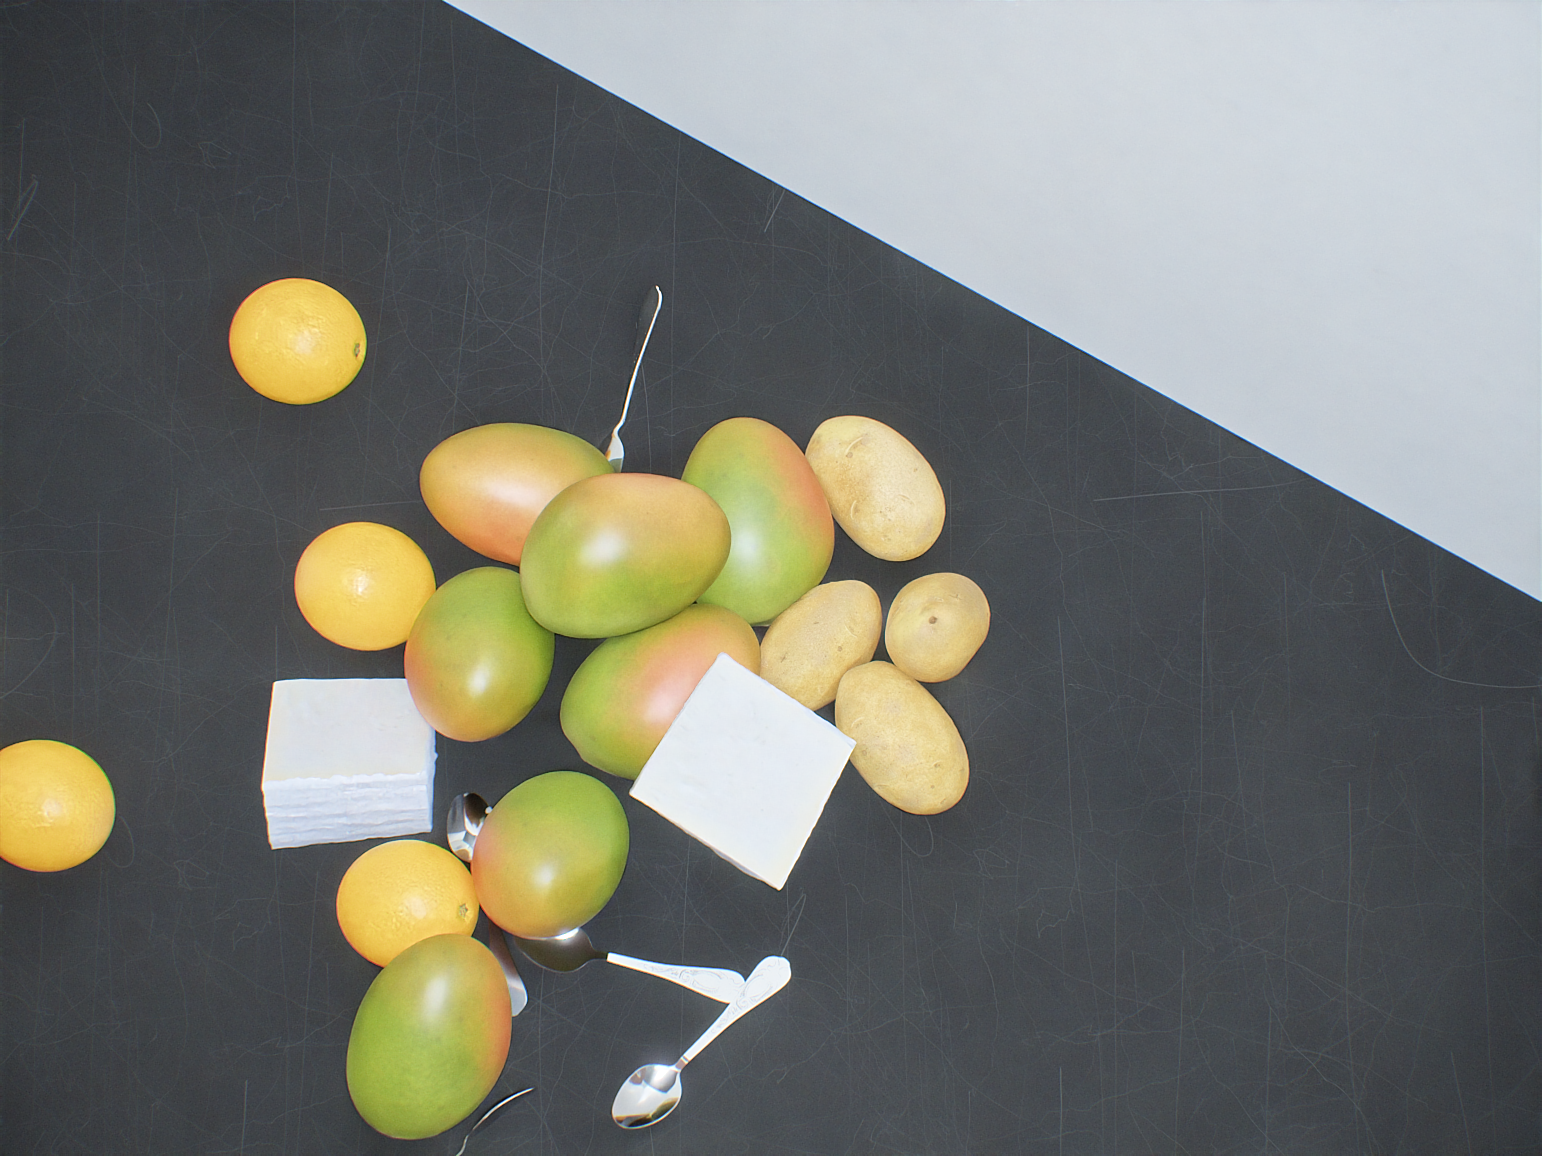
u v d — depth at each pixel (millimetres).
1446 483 2451
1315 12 2078
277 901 2439
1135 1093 2405
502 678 2382
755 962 2430
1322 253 2291
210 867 2446
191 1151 2384
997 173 2428
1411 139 2132
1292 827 2465
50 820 2381
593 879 2351
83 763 2403
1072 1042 2416
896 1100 2402
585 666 2428
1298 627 2510
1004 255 2518
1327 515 2537
